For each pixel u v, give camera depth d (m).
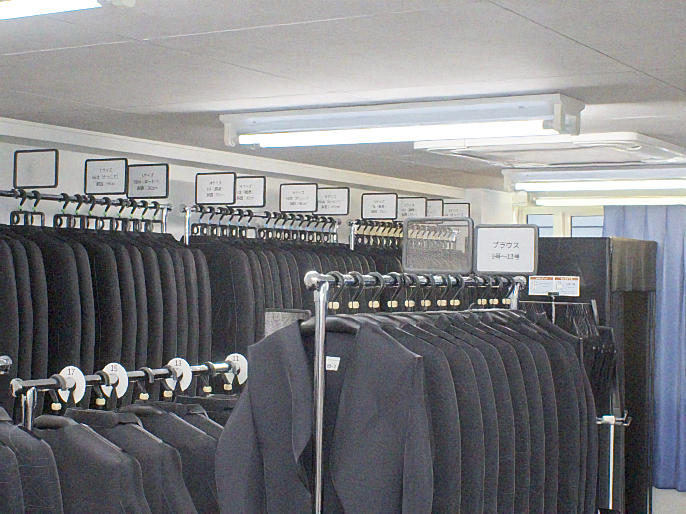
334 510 2.531
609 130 4.711
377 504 2.426
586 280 7.376
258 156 6.082
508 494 2.646
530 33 2.855
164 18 2.768
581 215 8.652
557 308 7.463
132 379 2.882
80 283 4.598
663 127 4.583
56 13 2.737
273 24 2.811
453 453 2.436
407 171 6.799
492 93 3.812
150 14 2.728
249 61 3.316
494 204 8.198
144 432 2.721
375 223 6.898
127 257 4.811
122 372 2.832
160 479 2.667
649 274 7.927
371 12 2.660
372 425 2.438
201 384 5.192
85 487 2.584
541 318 3.191
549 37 2.899
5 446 2.291
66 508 2.615
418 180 7.441
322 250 6.147
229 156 5.915
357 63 3.313
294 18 2.739
